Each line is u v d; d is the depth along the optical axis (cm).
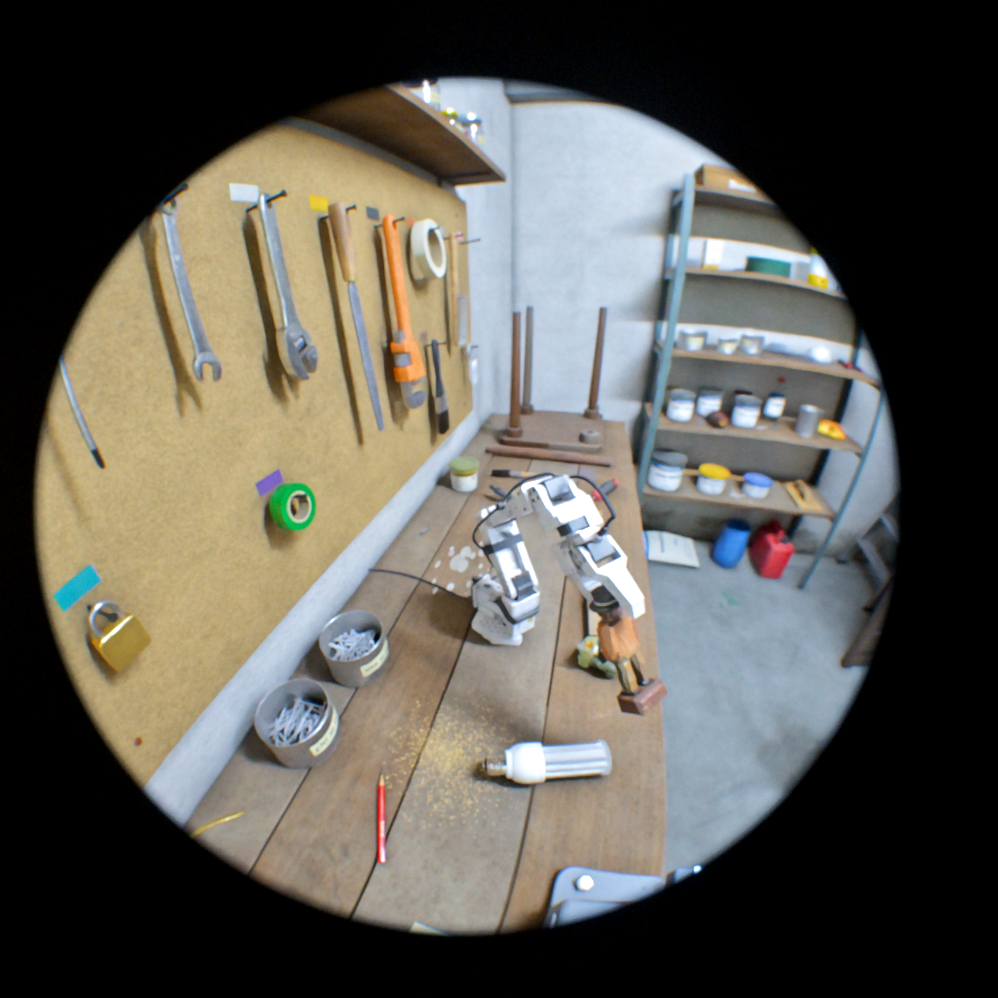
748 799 101.3
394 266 60.6
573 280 170.0
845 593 172.9
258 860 36.1
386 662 60.3
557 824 40.4
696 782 110.0
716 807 101.8
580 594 72.8
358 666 55.2
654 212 145.1
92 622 25.0
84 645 26.3
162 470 32.8
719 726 125.5
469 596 71.3
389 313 68.5
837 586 178.0
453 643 64.2
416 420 86.3
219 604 41.0
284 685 50.6
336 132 49.4
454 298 89.9
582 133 135.5
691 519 215.0
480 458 128.4
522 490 44.4
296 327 41.7
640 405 191.1
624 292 166.2
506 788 44.4
